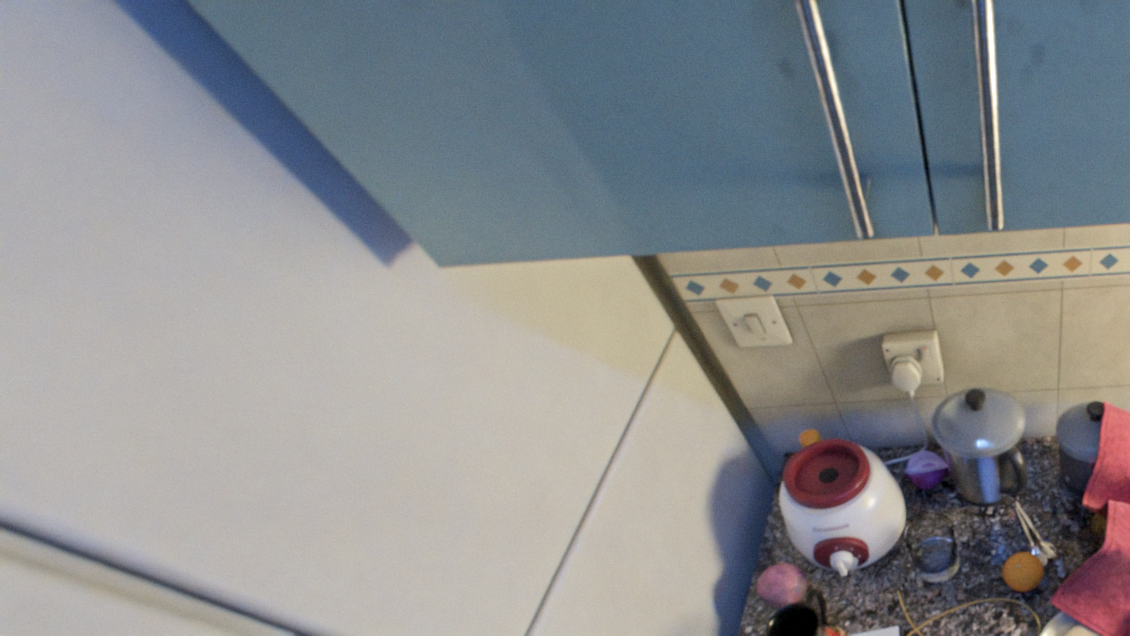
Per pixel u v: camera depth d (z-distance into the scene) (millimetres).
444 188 399
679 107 365
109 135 310
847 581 931
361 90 350
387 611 432
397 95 353
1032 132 386
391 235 452
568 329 630
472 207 410
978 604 897
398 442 447
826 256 782
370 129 368
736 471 995
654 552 756
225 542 346
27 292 281
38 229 285
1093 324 894
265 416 368
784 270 796
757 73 352
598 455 664
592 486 651
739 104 365
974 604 897
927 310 860
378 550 429
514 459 551
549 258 444
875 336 894
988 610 890
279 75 343
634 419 736
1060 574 922
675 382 828
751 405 1004
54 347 288
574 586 616
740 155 389
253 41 329
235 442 353
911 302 847
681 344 849
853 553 884
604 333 686
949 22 336
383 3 318
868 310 855
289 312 384
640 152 385
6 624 269
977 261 797
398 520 444
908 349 881
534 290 587
